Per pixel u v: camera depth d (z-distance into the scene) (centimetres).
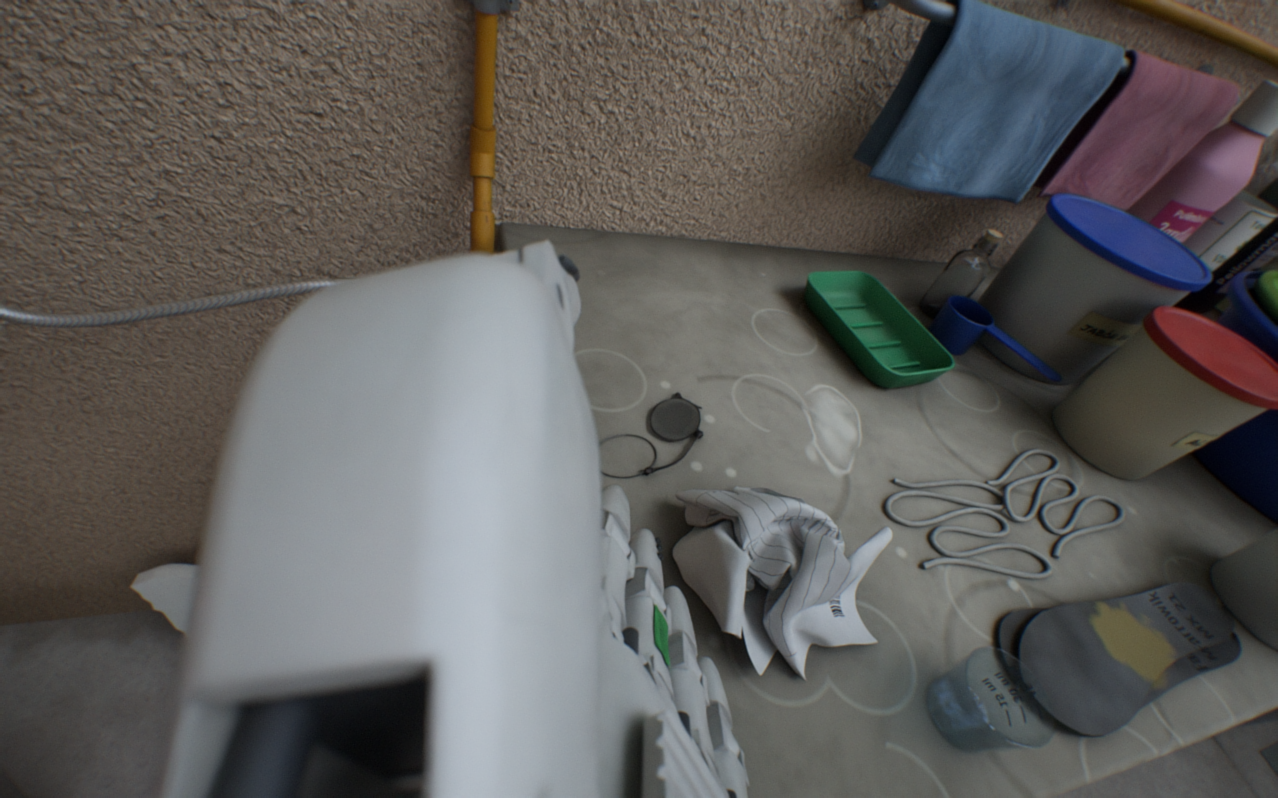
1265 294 50.1
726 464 39.2
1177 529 46.4
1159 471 51.5
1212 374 40.5
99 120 39.6
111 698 84.2
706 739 11.5
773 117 51.5
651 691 7.5
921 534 39.2
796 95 50.4
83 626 89.4
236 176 44.6
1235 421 42.4
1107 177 57.5
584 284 49.3
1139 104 51.3
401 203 49.6
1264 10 54.1
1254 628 40.0
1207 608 39.4
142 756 80.6
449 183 49.3
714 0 43.0
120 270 48.2
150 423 62.2
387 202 49.3
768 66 47.8
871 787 27.2
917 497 41.5
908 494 41.1
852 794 26.8
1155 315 45.0
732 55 46.4
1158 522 46.4
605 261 52.5
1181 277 47.3
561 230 54.3
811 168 56.7
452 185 49.5
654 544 17.6
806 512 31.0
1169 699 34.8
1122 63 48.6
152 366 56.5
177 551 82.1
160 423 62.5
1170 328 44.4
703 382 44.4
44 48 35.8
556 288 5.7
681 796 5.4
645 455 38.0
